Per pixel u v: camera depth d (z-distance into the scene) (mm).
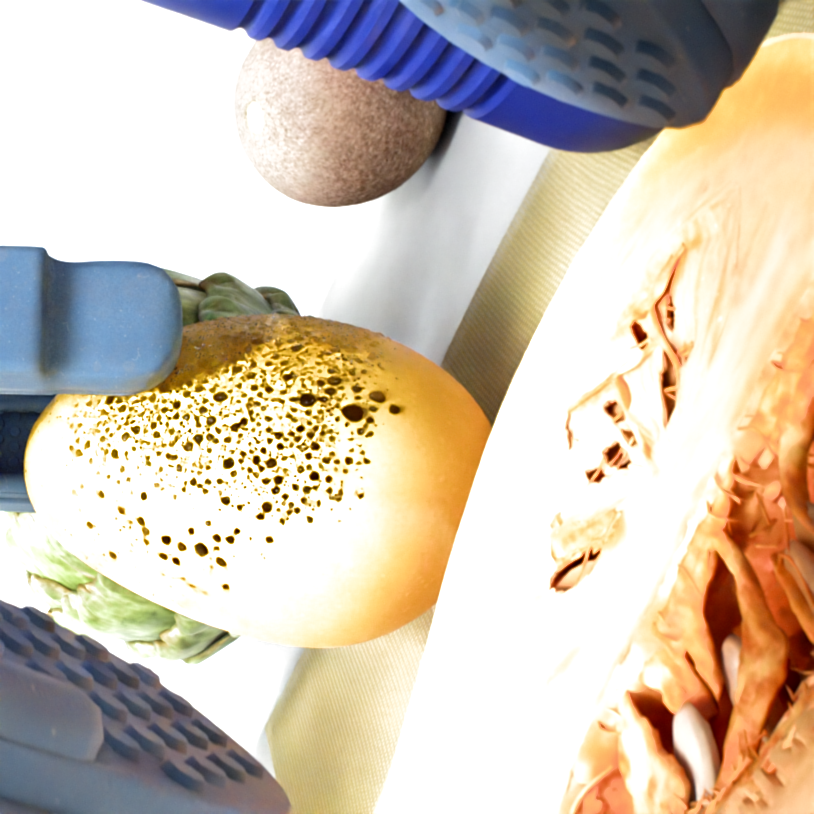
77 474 323
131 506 314
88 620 445
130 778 83
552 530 175
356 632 313
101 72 579
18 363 301
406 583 303
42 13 572
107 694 96
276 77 462
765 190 149
